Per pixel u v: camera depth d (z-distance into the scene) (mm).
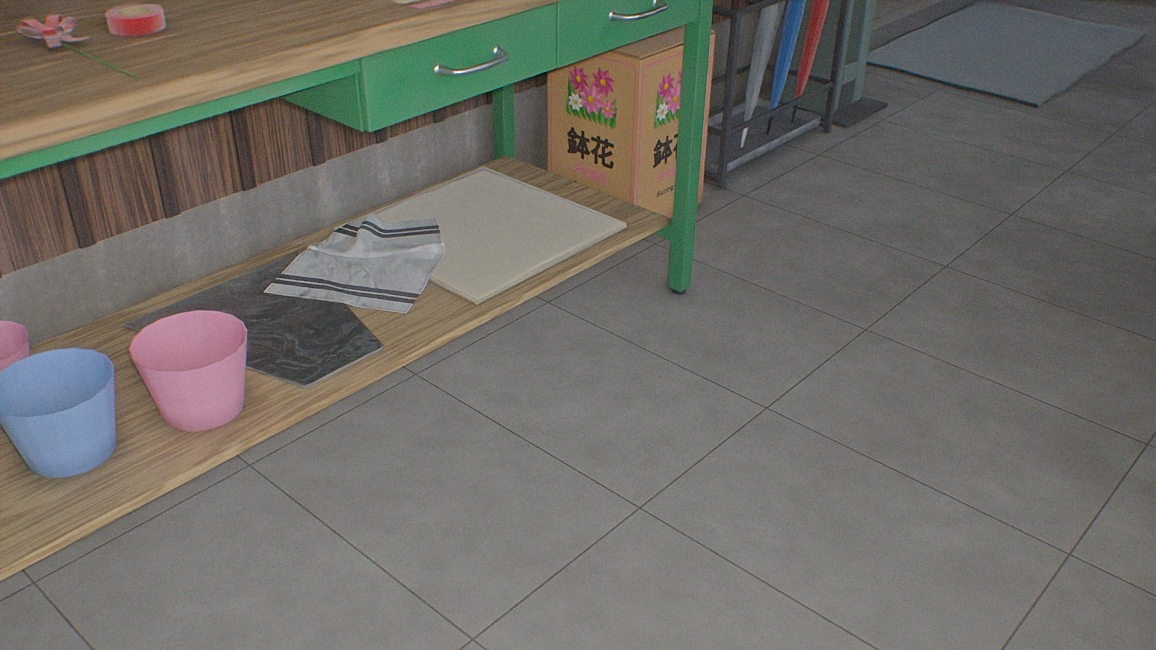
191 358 1790
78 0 1579
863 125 3396
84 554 1729
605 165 2666
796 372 2195
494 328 2332
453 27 1577
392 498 1852
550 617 1622
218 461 1660
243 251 2290
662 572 1705
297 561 1720
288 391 1804
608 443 1989
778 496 1864
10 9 1535
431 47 1616
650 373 2188
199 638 1581
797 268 2578
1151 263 2614
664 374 2185
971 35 4234
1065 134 3344
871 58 3956
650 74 2504
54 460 1580
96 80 1273
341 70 1513
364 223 2271
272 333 1960
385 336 1954
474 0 1592
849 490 1879
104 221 2023
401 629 1599
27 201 1898
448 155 2649
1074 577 1701
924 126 3393
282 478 1895
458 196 2454
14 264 1922
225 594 1657
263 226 2306
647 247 2665
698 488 1881
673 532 1784
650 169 2650
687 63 2177
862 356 2248
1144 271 2579
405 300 2064
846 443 1994
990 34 4248
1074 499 1863
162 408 1689
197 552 1735
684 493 1869
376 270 2166
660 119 2603
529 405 2089
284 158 2281
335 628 1600
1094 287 2509
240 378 1714
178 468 1628
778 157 3166
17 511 1542
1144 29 4350
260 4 1566
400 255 2202
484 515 1817
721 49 3393
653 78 2519
